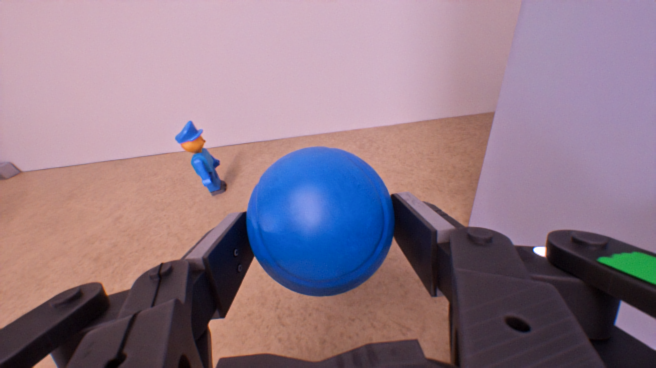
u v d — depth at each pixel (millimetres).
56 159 464
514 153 121
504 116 127
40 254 254
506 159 128
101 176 402
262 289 177
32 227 303
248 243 97
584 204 83
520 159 116
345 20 302
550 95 94
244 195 284
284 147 377
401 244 91
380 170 280
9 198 389
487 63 323
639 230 66
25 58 352
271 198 76
